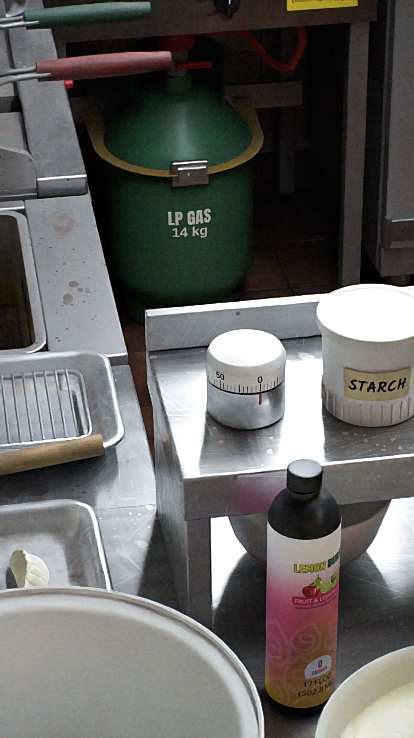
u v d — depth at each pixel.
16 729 1.301
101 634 1.287
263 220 4.065
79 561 1.494
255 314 1.474
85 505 1.530
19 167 2.213
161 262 3.513
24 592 1.293
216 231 3.496
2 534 1.525
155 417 1.500
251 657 1.395
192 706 1.248
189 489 1.323
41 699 1.300
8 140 2.378
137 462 1.718
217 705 1.223
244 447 1.353
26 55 2.589
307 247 3.946
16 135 2.392
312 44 3.932
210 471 1.326
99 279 2.035
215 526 1.544
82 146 4.052
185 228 3.470
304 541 1.249
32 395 1.824
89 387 1.828
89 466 1.714
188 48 3.407
